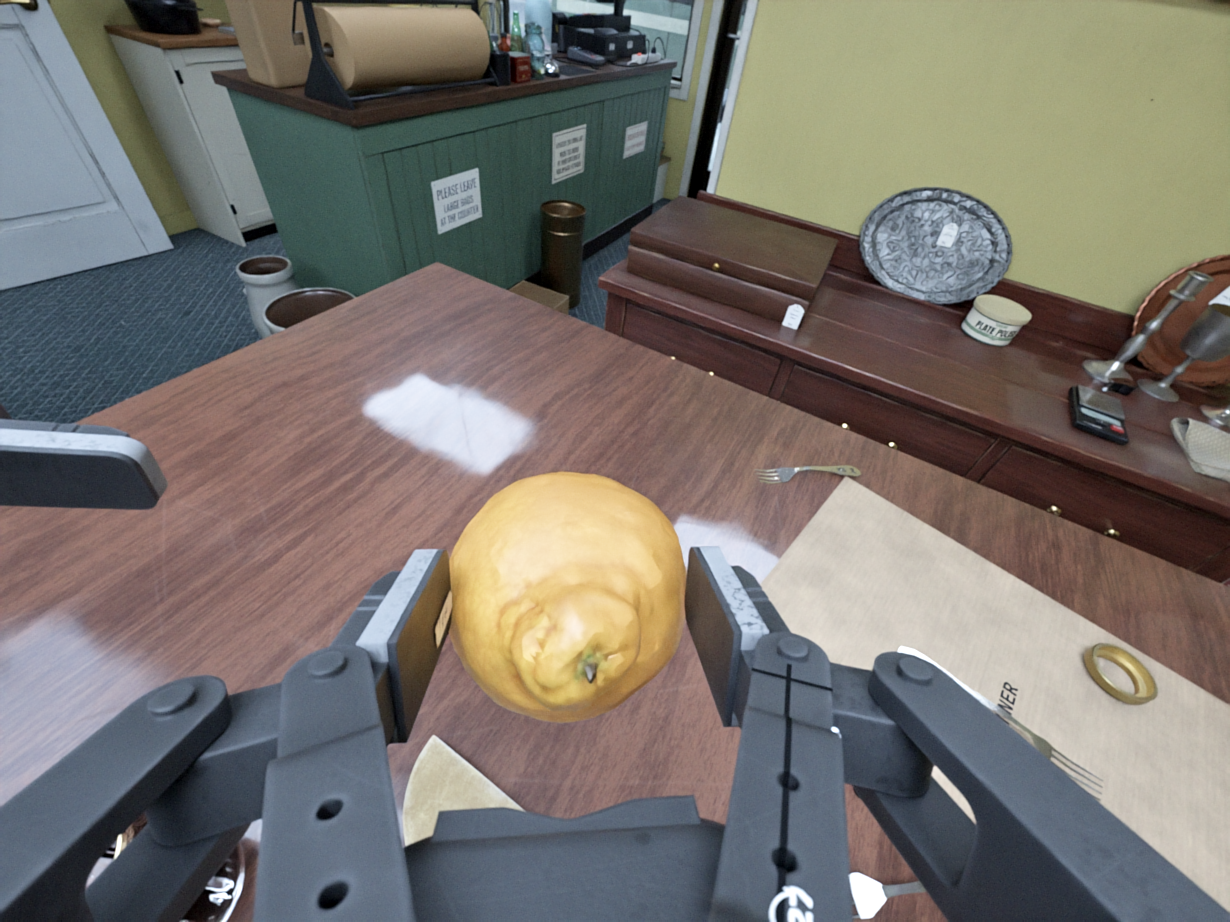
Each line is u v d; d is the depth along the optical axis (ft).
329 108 4.872
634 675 0.397
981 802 0.208
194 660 1.447
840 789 0.184
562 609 0.337
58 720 1.306
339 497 1.910
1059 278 3.346
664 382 2.672
